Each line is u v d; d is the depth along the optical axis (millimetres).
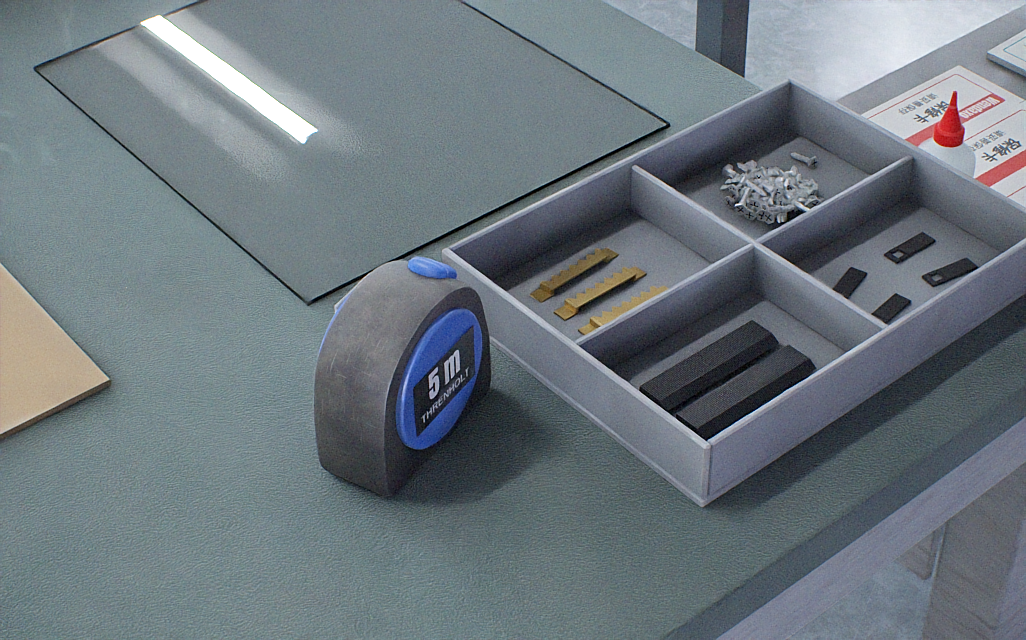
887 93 1964
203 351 678
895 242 715
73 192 766
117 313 698
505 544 593
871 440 628
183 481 621
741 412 632
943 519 674
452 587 578
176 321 693
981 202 704
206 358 674
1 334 684
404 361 582
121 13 894
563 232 715
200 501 613
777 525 597
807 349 663
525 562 586
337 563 588
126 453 633
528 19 875
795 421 616
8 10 903
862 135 745
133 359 675
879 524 636
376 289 597
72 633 565
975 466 669
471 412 646
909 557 801
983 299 668
